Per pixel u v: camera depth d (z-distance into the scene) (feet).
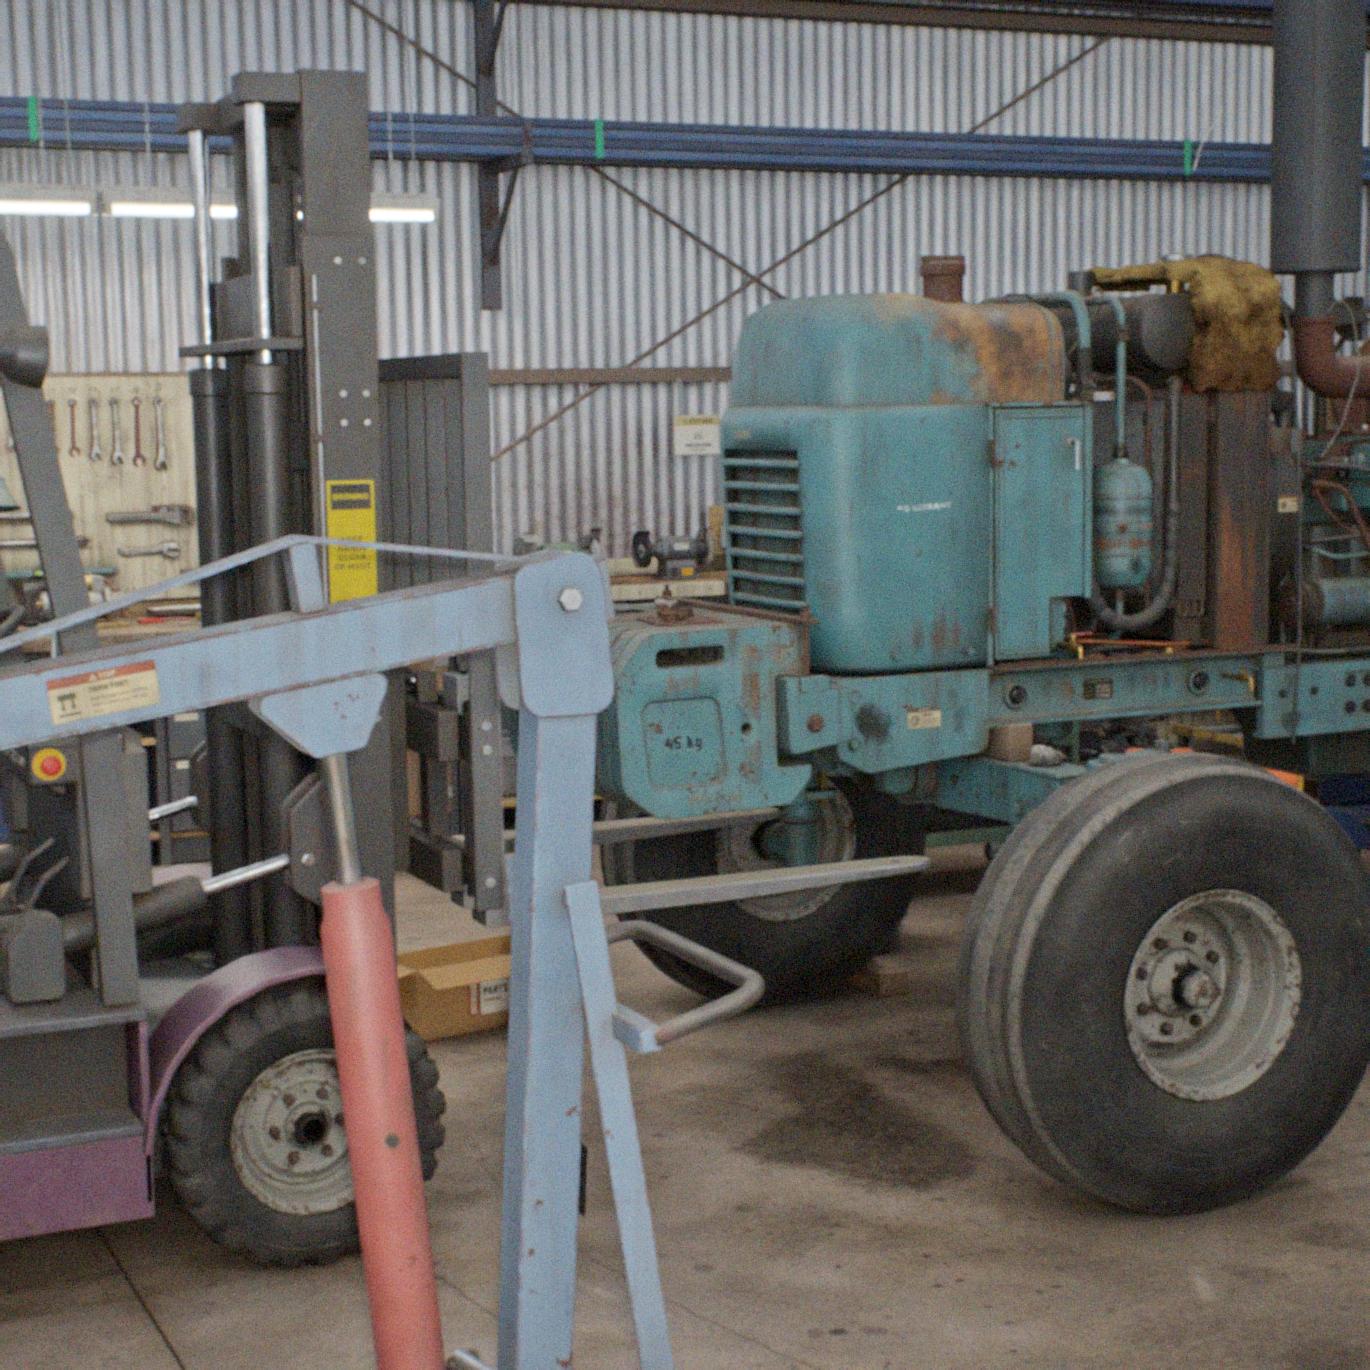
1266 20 38.261
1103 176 36.826
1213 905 16.888
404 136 31.582
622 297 34.694
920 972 23.894
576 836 9.347
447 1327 14.894
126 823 15.286
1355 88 19.509
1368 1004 16.950
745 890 17.449
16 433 14.603
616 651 17.457
